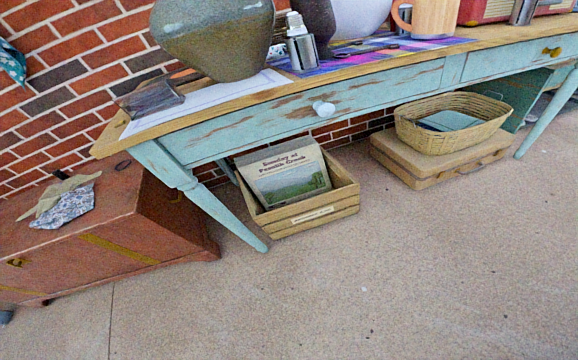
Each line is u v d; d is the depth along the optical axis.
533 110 1.154
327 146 1.258
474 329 0.527
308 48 0.311
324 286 0.736
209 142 0.410
